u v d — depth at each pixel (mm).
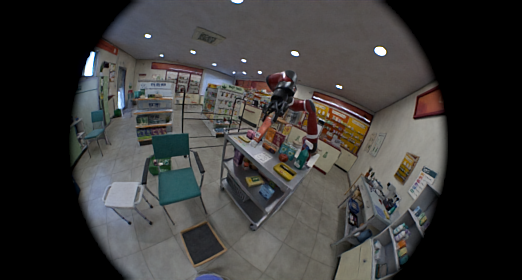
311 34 1014
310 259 596
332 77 2249
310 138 812
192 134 2493
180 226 647
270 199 824
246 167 1075
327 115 3773
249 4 623
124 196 285
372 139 2017
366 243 334
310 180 2182
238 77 7723
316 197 1672
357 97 2376
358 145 2911
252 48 2278
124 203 248
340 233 899
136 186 438
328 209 1400
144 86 1006
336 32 674
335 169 3216
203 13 734
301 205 1435
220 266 448
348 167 3102
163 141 680
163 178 675
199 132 2736
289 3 493
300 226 1059
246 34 1564
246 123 5171
